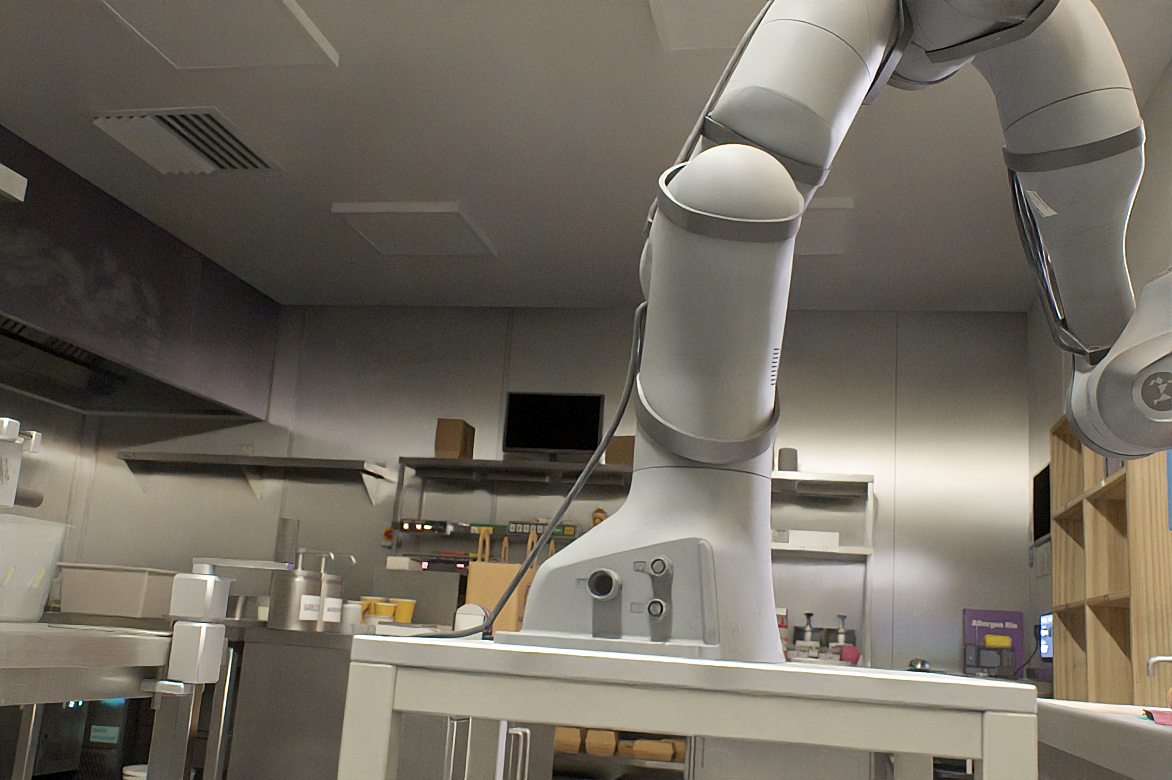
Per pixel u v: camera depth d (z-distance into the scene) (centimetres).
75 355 644.4
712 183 84.0
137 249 542.5
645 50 360.8
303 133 441.1
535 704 70.8
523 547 621.5
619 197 481.8
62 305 491.2
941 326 601.9
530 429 593.2
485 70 381.2
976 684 67.7
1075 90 97.5
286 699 322.9
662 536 85.4
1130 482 324.7
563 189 477.6
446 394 650.2
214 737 327.1
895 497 587.5
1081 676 423.4
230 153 463.2
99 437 689.4
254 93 410.3
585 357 638.2
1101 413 97.1
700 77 375.4
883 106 386.0
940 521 580.4
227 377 625.4
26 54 393.4
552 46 362.5
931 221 483.2
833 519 591.3
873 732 68.0
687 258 86.0
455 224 516.2
